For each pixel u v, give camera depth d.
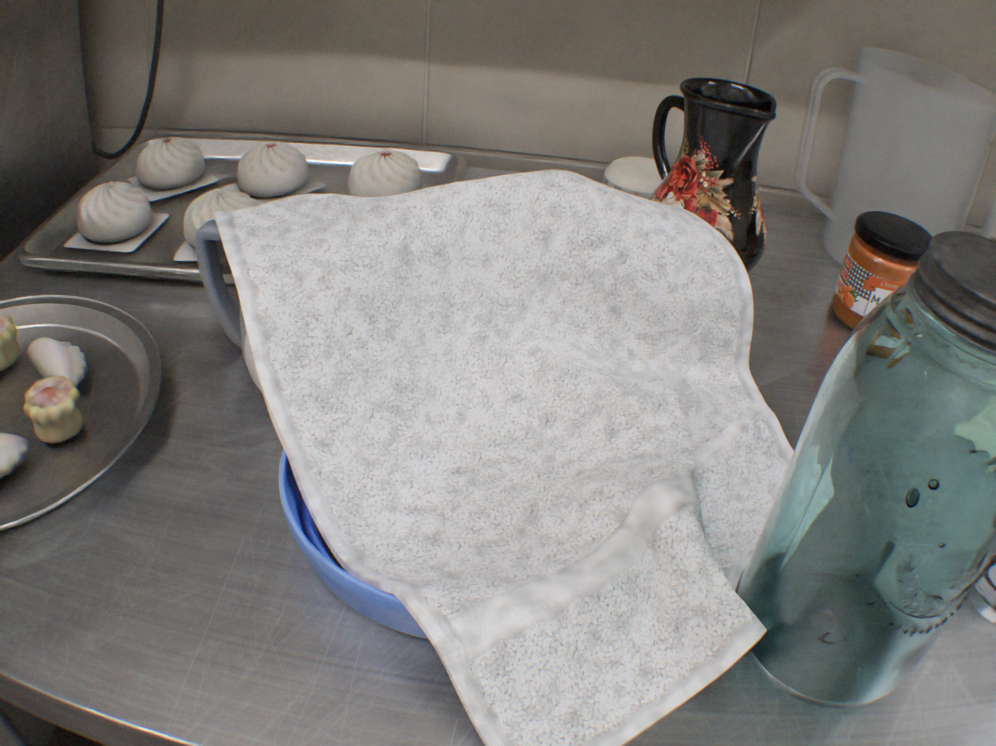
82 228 0.578
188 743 0.273
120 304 0.526
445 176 0.728
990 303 0.206
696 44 0.675
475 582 0.317
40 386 0.400
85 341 0.484
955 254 0.228
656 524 0.327
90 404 0.433
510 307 0.456
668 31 0.672
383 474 0.385
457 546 0.357
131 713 0.279
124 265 0.533
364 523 0.363
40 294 0.532
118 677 0.293
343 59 0.725
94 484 0.384
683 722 0.298
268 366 0.382
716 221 0.538
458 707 0.301
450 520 0.372
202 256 0.449
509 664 0.294
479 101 0.735
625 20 0.672
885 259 0.516
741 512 0.394
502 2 0.677
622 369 0.460
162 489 0.387
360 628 0.330
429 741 0.287
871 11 0.625
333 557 0.359
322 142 0.740
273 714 0.290
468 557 0.349
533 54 0.702
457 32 0.698
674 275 0.460
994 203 0.632
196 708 0.287
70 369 0.429
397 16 0.695
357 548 0.350
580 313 0.463
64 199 0.726
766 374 0.504
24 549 0.341
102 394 0.442
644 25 0.672
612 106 0.721
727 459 0.403
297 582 0.348
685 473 0.350
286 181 0.657
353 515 0.364
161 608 0.326
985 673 0.307
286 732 0.284
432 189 0.452
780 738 0.290
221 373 0.470
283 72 0.739
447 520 0.372
